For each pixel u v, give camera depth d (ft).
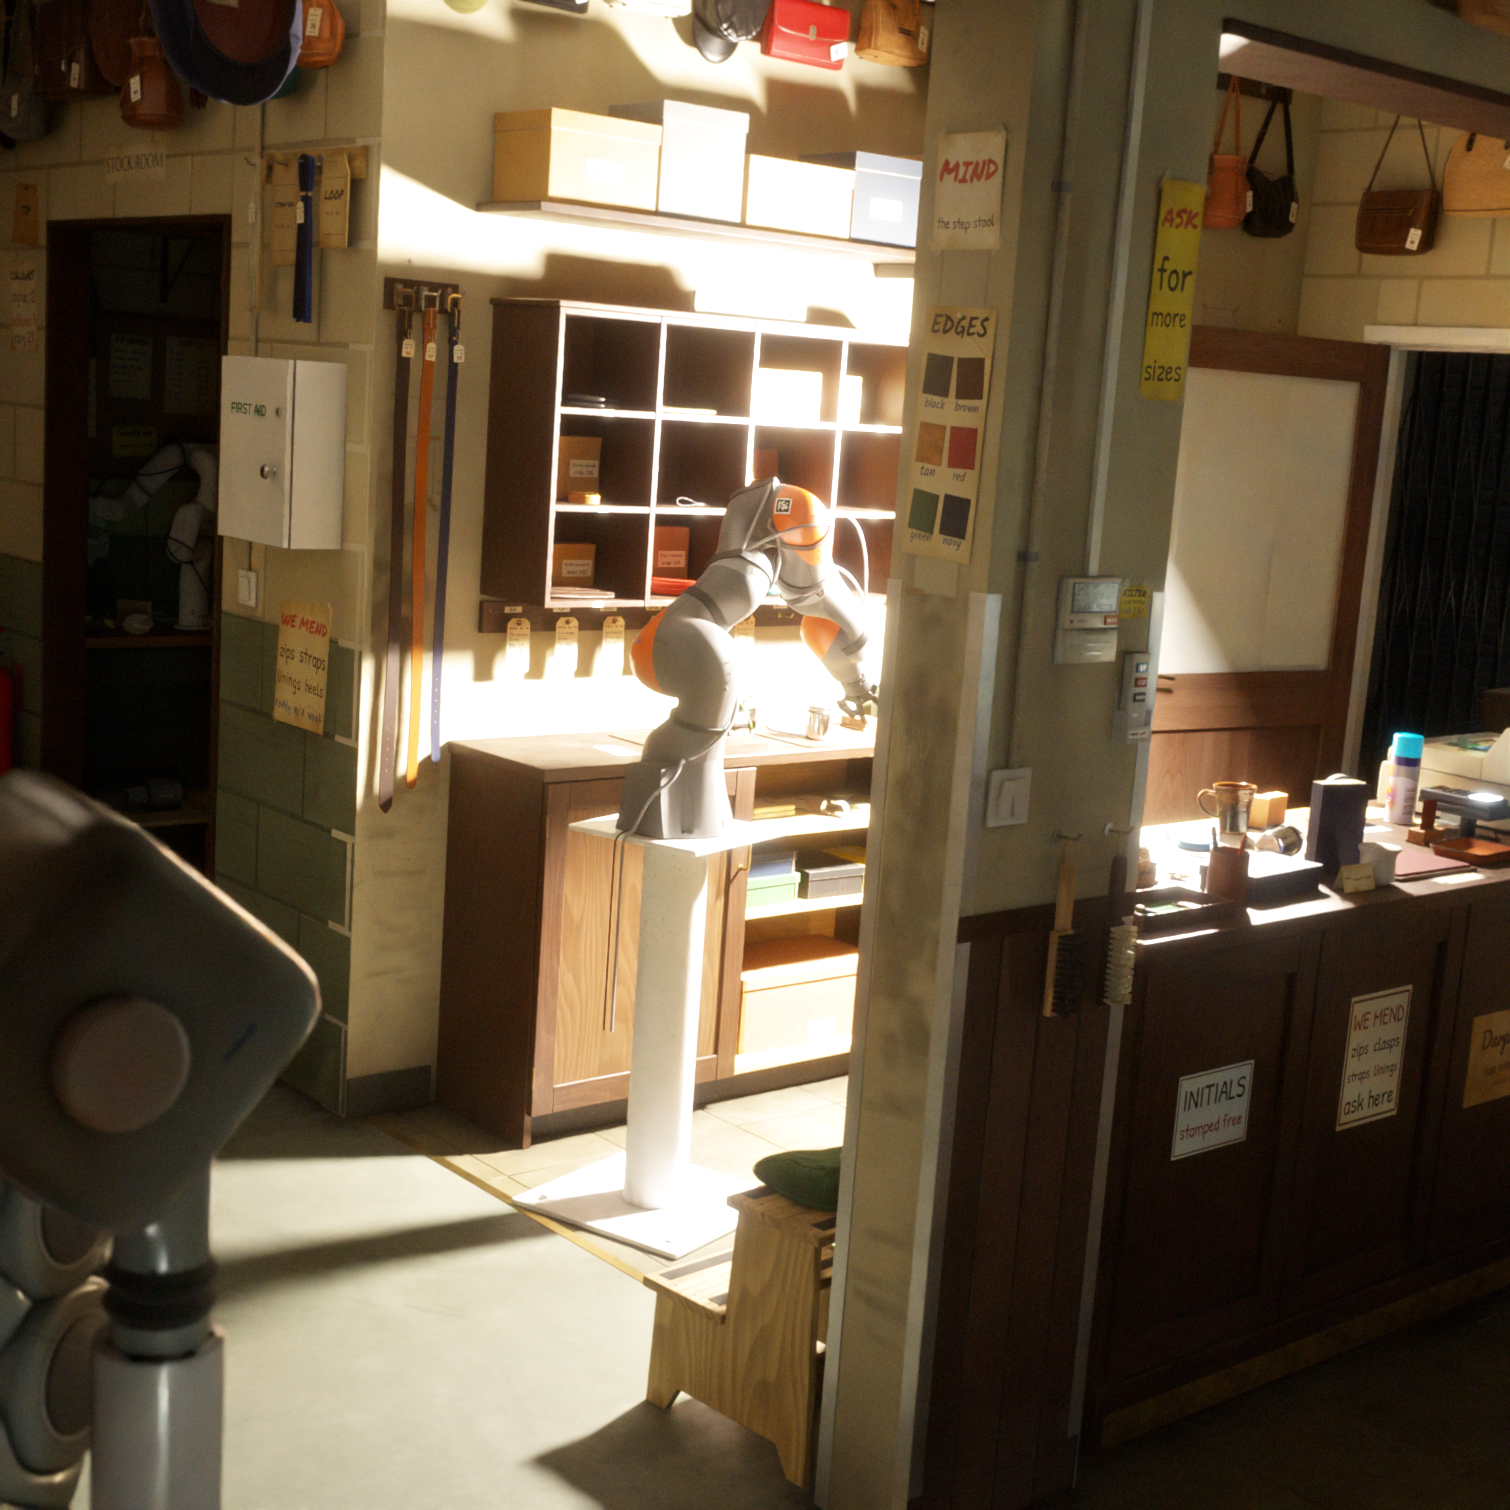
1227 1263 12.664
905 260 17.927
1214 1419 12.621
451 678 16.544
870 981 10.762
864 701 16.712
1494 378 38.167
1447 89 11.603
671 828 14.455
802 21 17.275
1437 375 39.026
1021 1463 11.356
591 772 15.932
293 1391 12.171
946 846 10.301
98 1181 2.458
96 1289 3.353
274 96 15.973
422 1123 16.649
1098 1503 11.551
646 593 16.512
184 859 24.766
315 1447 11.560
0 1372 3.191
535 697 17.092
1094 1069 11.168
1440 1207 14.090
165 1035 2.434
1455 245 21.213
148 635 22.486
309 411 15.760
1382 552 22.766
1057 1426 11.505
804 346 17.732
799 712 18.981
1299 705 22.009
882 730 10.582
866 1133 10.856
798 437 17.855
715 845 14.359
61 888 2.400
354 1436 11.708
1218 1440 12.364
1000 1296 10.993
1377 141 21.807
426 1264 14.025
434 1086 17.120
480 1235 14.559
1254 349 20.740
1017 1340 11.148
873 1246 10.867
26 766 21.051
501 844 16.193
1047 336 9.939
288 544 15.874
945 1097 10.431
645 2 16.066
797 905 17.818
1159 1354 12.299
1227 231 21.636
